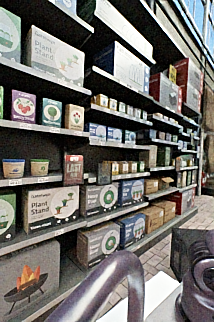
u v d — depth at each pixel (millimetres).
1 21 870
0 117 901
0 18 867
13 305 954
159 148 2371
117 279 144
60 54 1107
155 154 2089
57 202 1173
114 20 1418
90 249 1372
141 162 1896
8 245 918
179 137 3052
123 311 541
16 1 1012
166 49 2352
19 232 1068
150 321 350
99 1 1289
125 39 1499
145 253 1863
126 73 1566
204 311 303
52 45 1067
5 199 933
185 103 2605
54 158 1509
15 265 948
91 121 1792
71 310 106
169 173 2775
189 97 2724
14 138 1262
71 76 1174
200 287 316
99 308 118
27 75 973
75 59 1187
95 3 1275
